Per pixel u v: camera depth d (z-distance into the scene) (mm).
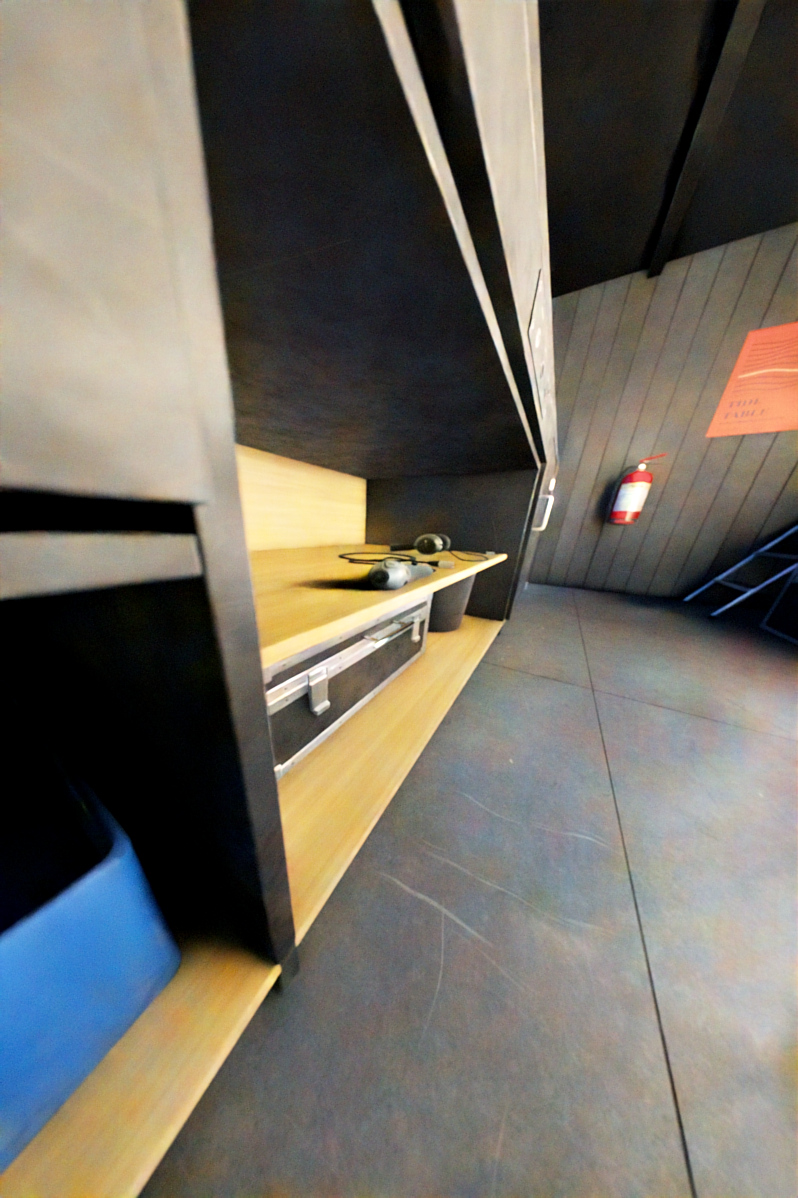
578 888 328
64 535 73
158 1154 158
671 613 1521
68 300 54
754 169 1096
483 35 134
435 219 182
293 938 235
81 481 60
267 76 126
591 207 1243
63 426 57
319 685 397
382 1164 183
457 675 676
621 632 1197
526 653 958
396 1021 236
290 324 282
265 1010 239
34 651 412
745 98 920
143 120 56
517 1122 197
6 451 52
